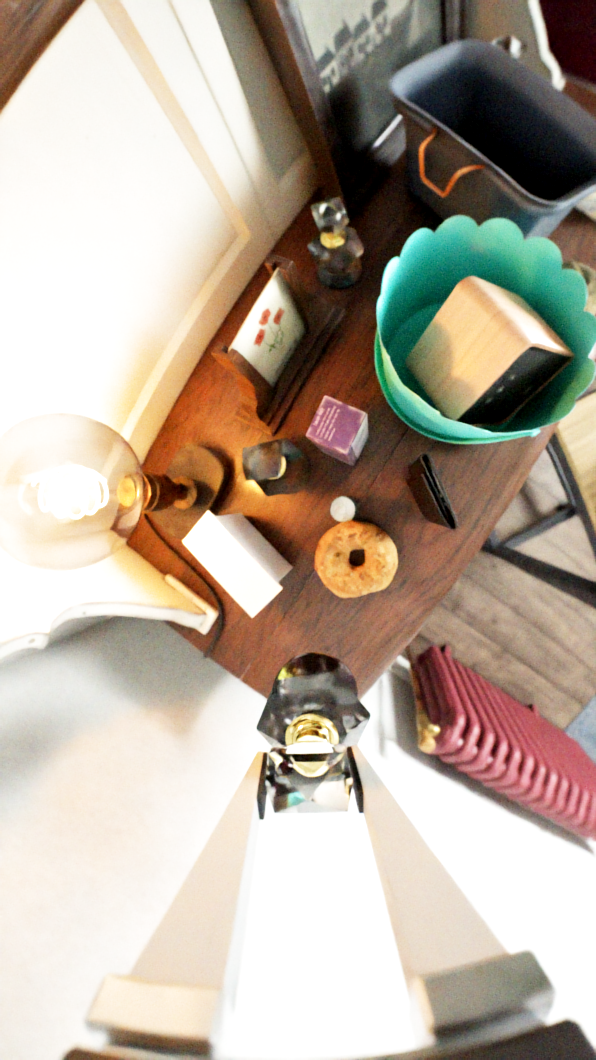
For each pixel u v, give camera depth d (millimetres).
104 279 227
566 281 211
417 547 372
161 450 423
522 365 219
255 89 186
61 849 275
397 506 372
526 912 462
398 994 271
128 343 295
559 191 225
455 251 251
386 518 376
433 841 572
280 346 329
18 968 157
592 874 638
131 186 185
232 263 327
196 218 254
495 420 303
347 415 269
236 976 51
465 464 351
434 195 287
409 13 172
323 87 193
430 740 697
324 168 262
